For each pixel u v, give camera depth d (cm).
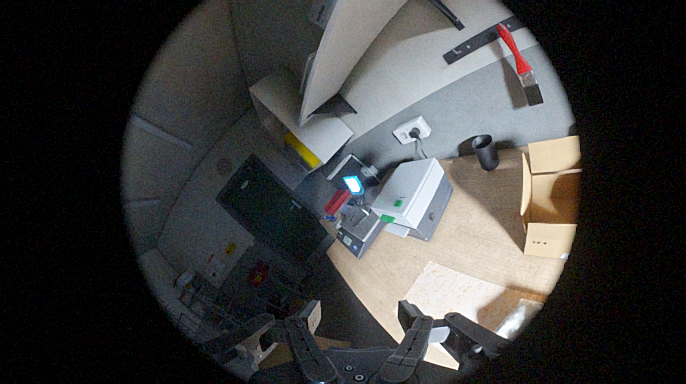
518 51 11.4
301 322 6.5
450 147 56.9
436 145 62.0
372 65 50.2
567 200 8.9
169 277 92.7
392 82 51.7
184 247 140.4
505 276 16.3
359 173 149.9
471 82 31.1
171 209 136.2
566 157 7.9
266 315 6.3
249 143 206.4
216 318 111.1
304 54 63.6
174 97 61.3
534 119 20.7
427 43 30.7
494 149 34.0
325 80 46.5
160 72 30.3
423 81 43.0
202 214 166.1
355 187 142.8
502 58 18.1
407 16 26.2
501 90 25.1
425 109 51.9
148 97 31.4
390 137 79.8
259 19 49.4
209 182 175.8
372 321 100.6
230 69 105.4
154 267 71.6
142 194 60.6
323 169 230.8
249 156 205.1
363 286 45.6
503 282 15.7
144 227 68.8
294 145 103.4
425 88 44.7
